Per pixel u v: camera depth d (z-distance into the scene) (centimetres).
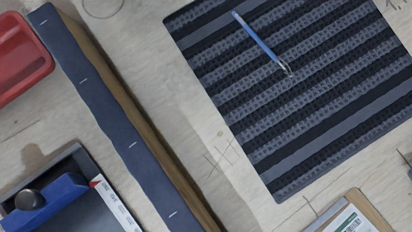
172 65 65.8
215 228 60.7
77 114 64.5
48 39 59.1
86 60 58.9
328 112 64.9
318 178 63.5
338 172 63.9
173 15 66.7
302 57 66.0
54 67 64.6
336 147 64.2
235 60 65.7
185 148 64.0
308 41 66.3
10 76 64.7
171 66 65.8
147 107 64.8
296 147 64.1
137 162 56.9
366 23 67.0
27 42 65.5
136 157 57.0
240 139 64.1
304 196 63.3
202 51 65.8
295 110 64.8
